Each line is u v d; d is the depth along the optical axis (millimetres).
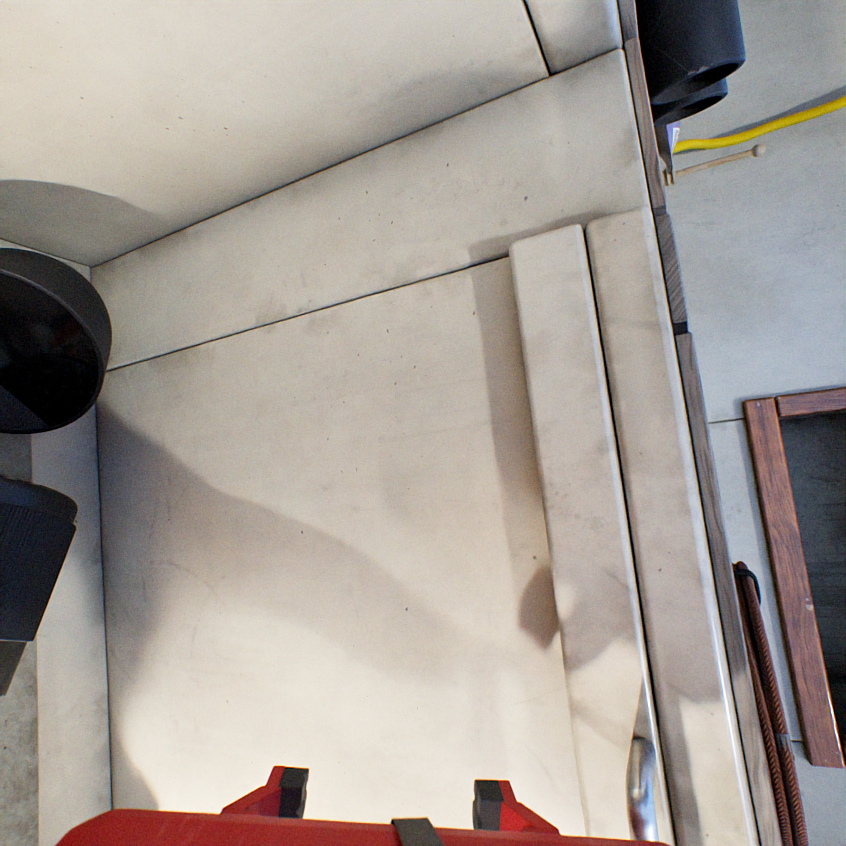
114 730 400
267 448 351
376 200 325
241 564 355
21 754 349
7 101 262
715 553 227
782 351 662
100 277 437
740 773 215
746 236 684
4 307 299
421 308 307
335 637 320
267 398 353
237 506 359
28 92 258
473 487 288
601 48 269
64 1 215
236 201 371
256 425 356
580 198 272
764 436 654
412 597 300
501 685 276
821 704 617
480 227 294
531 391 260
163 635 383
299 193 351
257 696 344
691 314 700
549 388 255
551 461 253
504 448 282
